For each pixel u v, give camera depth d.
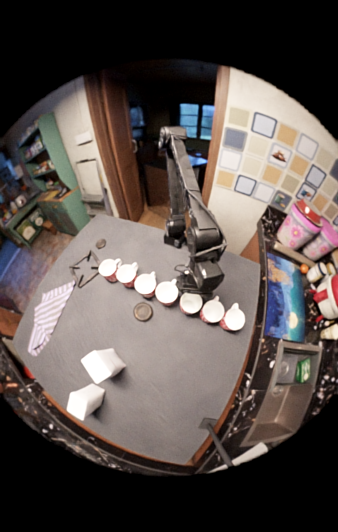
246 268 0.662
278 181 0.590
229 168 0.692
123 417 0.310
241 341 0.478
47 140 0.569
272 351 0.429
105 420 0.290
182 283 0.401
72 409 0.213
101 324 0.527
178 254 0.712
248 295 0.585
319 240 0.548
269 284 0.602
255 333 0.533
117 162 1.037
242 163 0.622
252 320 0.521
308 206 0.478
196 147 3.090
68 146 0.788
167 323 0.535
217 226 0.281
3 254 1.817
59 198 1.121
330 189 0.367
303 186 0.502
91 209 1.619
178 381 0.409
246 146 0.515
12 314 0.865
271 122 0.307
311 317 0.476
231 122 0.424
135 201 1.723
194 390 0.385
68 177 1.051
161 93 1.698
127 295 0.599
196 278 0.326
